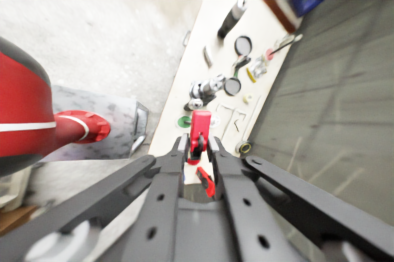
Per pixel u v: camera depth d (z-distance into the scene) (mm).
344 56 330
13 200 693
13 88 117
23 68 124
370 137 246
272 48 438
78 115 369
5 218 716
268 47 428
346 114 289
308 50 431
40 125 143
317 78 373
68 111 359
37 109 139
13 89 117
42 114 145
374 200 219
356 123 270
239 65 374
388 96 242
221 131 451
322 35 403
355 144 261
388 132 229
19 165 139
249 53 395
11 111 117
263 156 456
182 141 78
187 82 339
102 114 407
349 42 330
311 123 349
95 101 389
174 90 329
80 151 409
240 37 369
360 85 283
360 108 271
